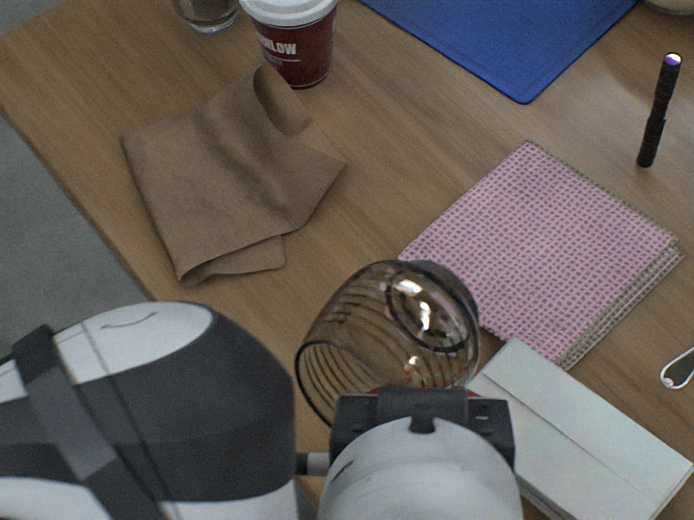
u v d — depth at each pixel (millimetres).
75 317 1856
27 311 1866
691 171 1038
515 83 1097
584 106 1083
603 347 952
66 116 1109
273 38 1042
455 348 624
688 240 1001
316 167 1012
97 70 1137
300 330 974
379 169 1057
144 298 1867
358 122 1087
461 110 1088
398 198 1039
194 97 1113
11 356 409
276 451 388
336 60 1128
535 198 1021
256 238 1008
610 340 955
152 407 362
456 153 1062
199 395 368
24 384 368
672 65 928
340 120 1089
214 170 1037
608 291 968
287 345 968
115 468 354
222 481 371
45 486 364
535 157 1044
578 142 1062
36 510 367
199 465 365
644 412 920
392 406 550
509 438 539
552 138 1066
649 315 965
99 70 1137
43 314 1862
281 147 1009
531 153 1046
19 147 2042
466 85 1103
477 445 494
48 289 1886
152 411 361
